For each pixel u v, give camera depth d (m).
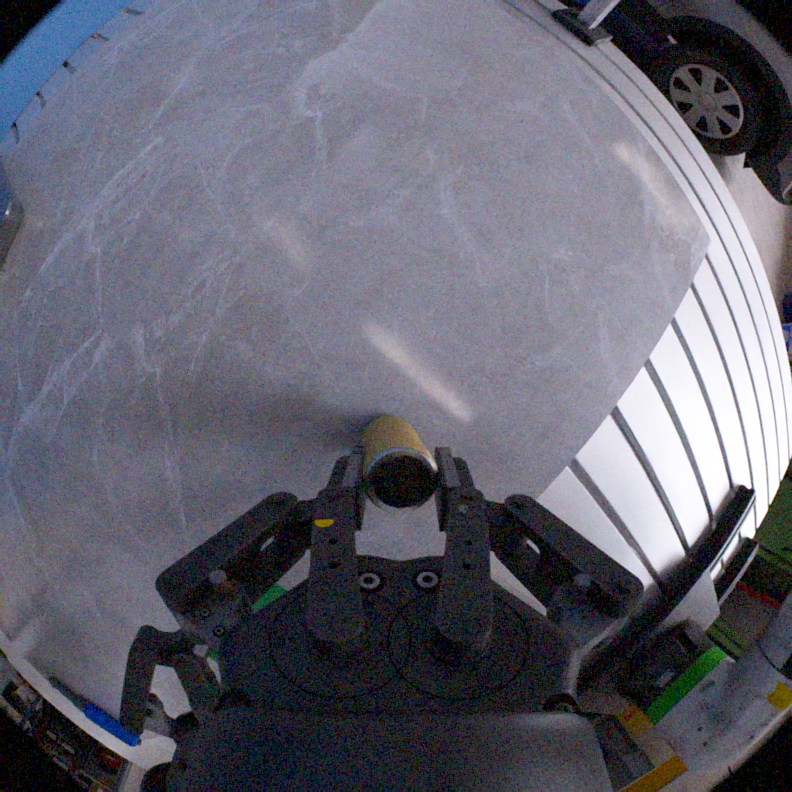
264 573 0.091
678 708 0.146
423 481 0.139
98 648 0.197
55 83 0.108
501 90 0.185
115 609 0.195
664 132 0.206
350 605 0.059
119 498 0.187
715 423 0.255
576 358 0.216
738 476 0.273
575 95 0.191
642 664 0.237
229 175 0.173
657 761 0.579
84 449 0.179
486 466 0.216
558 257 0.206
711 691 0.128
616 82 0.194
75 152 0.143
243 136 0.170
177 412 0.188
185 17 0.132
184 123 0.161
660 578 0.270
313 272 0.189
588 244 0.208
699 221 0.220
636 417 0.231
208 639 0.057
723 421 0.253
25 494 0.171
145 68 0.140
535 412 0.216
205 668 0.097
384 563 0.083
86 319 0.170
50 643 0.185
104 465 0.183
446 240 0.196
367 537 0.213
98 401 0.178
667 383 0.232
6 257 0.141
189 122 0.161
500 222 0.198
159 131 0.158
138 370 0.181
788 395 0.286
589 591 0.069
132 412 0.183
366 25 0.164
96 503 0.185
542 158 0.196
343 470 0.138
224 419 0.192
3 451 0.162
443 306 0.201
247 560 0.084
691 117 0.805
